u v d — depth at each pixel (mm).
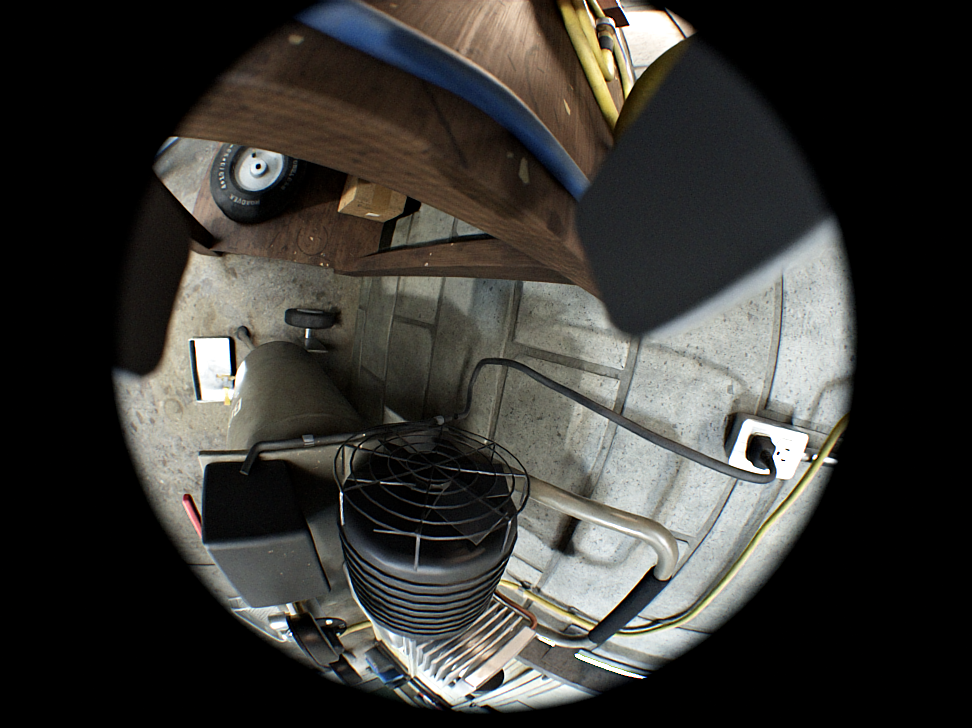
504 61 64
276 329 679
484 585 128
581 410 349
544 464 380
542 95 86
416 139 53
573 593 300
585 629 257
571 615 274
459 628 132
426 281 608
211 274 468
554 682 216
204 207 298
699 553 186
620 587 249
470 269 369
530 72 77
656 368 283
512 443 424
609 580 266
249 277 575
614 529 168
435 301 580
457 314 529
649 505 260
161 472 290
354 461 216
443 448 227
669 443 152
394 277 717
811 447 107
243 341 592
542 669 186
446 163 64
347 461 210
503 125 70
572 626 272
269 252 471
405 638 128
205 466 99
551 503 205
